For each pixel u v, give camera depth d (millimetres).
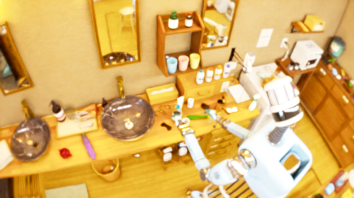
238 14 1612
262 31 1843
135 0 1240
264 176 907
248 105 1909
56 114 1574
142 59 1641
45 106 1609
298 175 843
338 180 1328
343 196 1225
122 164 2253
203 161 1226
